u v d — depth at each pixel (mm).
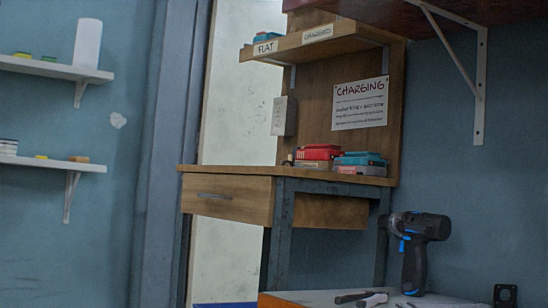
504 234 1148
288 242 1234
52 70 2365
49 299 2540
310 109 1698
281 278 1225
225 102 2802
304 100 1725
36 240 2509
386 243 1421
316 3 1089
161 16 2735
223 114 2796
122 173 2741
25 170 2480
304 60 1712
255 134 2908
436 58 1340
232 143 2829
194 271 2714
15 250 2454
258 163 2921
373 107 1482
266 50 1617
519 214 1123
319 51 1588
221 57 2784
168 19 2679
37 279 2510
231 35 2815
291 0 1144
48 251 2540
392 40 1408
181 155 2729
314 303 1062
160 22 2737
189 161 2753
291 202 1238
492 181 1185
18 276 2461
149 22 2805
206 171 1477
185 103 2737
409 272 1217
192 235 2742
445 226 1176
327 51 1580
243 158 2868
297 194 1290
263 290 1781
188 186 1561
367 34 1378
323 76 1662
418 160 1362
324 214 1334
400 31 1328
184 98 2734
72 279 2603
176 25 2703
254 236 2913
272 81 2964
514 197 1137
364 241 1485
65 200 2581
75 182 2493
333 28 1385
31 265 2495
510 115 1161
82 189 2631
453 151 1278
